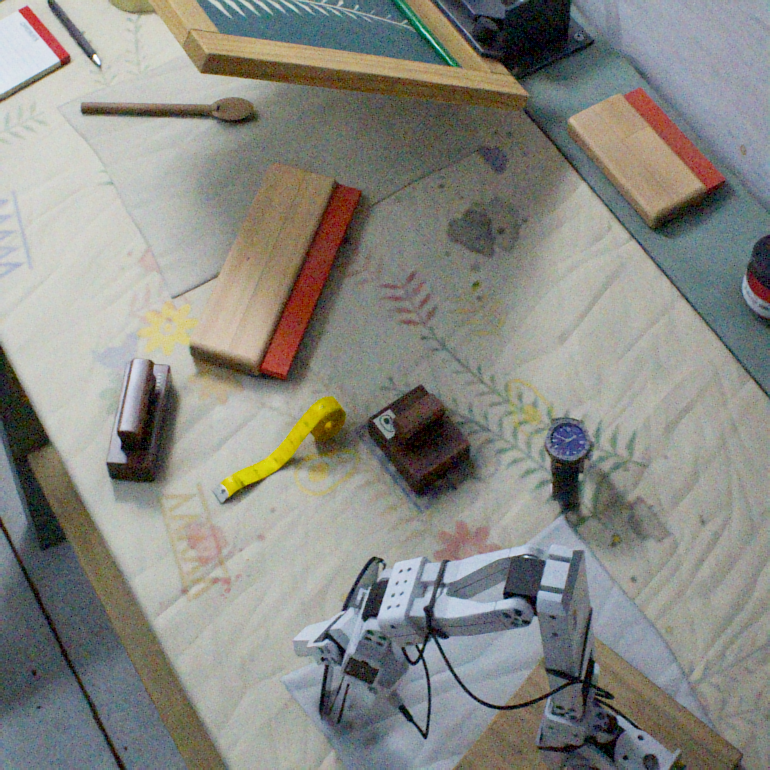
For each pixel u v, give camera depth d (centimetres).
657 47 176.7
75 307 158.7
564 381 153.3
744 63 163.1
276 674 135.9
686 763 129.0
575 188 167.6
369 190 167.3
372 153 170.4
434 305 158.7
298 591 140.5
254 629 138.3
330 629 125.6
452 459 145.9
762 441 149.3
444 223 164.8
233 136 172.0
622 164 167.1
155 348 155.7
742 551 142.5
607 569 141.6
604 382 153.3
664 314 158.0
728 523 144.2
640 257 162.2
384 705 134.2
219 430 150.2
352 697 134.6
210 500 145.8
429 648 137.2
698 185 165.4
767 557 142.2
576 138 171.0
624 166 166.9
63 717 230.0
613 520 144.5
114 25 182.5
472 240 163.5
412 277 160.7
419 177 168.4
